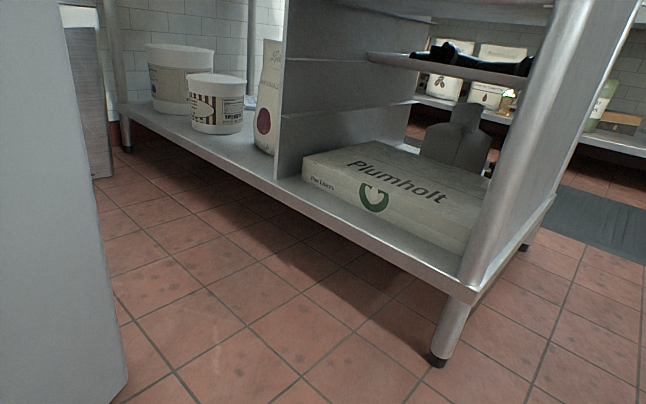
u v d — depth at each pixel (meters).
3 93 0.292
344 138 0.995
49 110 0.332
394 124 1.177
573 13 0.393
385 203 0.722
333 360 0.646
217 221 1.035
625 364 0.719
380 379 0.621
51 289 0.378
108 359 0.491
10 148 0.307
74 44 0.995
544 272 0.992
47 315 0.380
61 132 0.349
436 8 0.628
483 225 0.523
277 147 0.818
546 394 0.632
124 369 0.532
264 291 0.791
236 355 0.631
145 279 0.780
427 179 0.810
